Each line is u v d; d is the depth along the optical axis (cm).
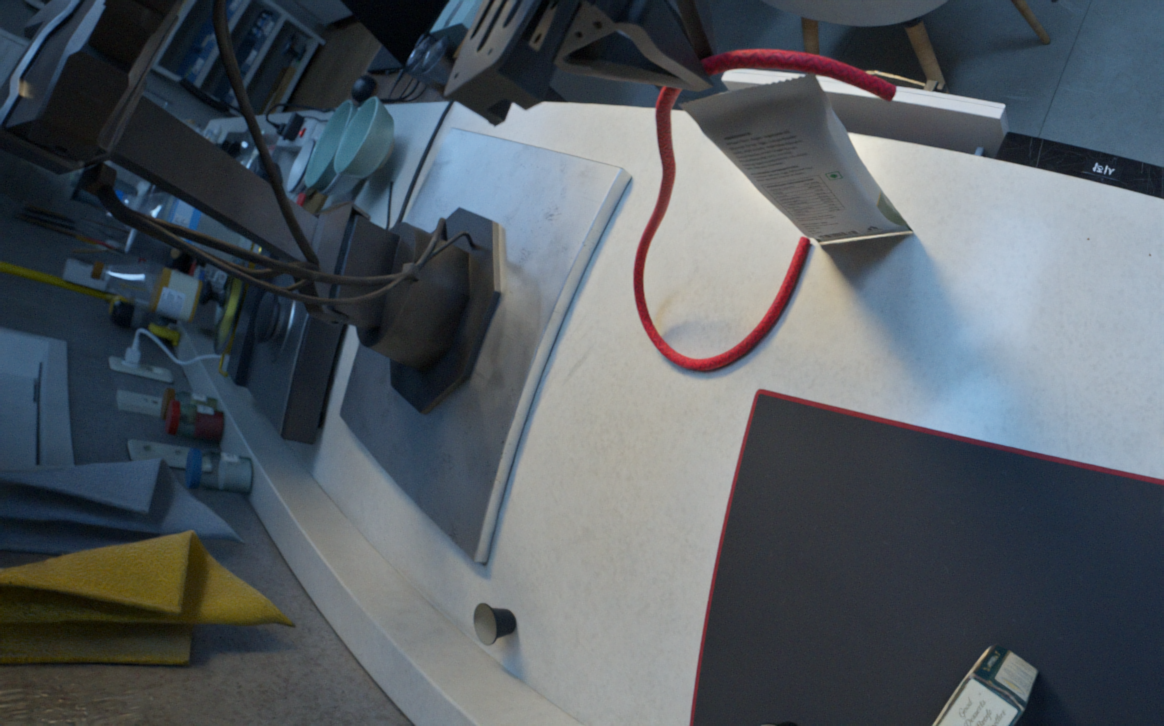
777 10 147.6
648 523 40.3
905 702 37.7
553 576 39.5
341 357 44.0
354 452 41.8
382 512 40.5
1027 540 39.6
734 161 29.4
